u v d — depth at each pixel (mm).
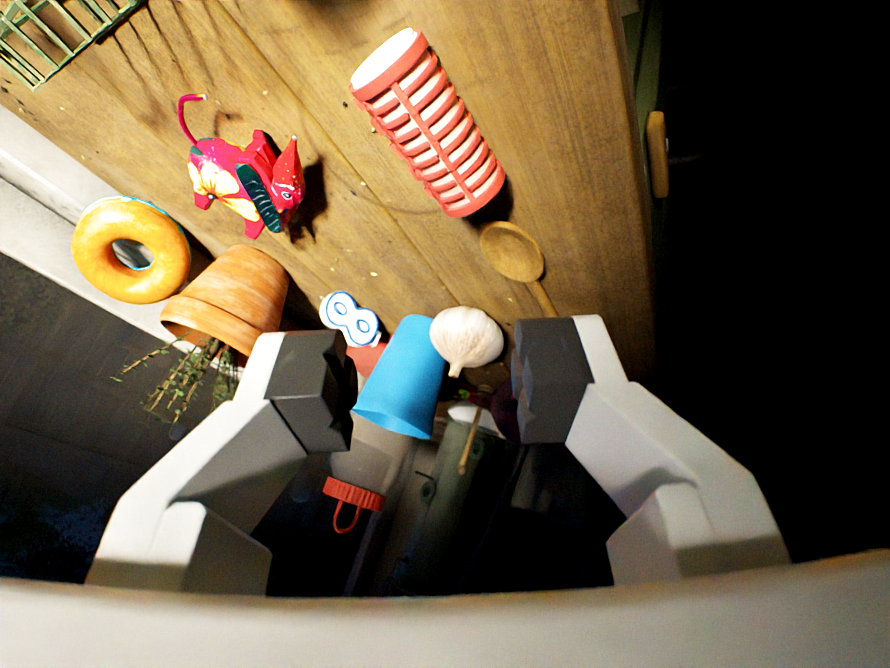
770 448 2061
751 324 1013
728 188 900
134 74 178
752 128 747
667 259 429
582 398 60
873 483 2189
